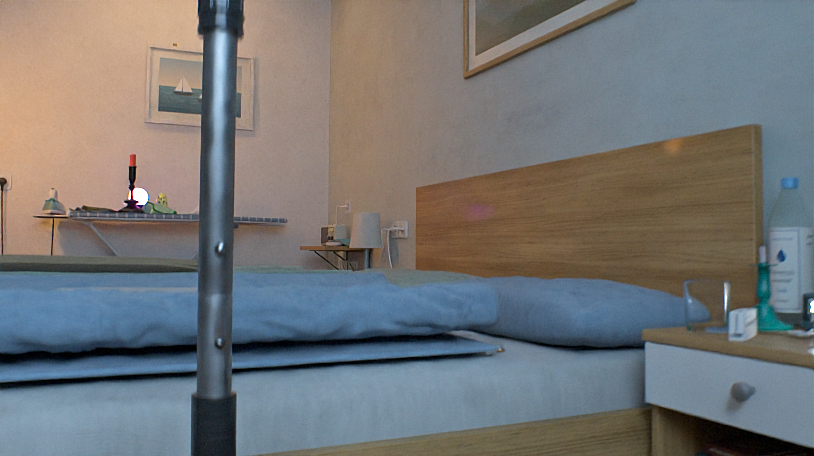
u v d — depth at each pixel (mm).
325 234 3750
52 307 963
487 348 1262
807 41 1331
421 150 2984
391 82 3312
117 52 3704
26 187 3495
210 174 614
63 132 3577
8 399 899
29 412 883
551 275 2030
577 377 1259
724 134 1464
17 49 3492
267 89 4058
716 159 1483
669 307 1390
